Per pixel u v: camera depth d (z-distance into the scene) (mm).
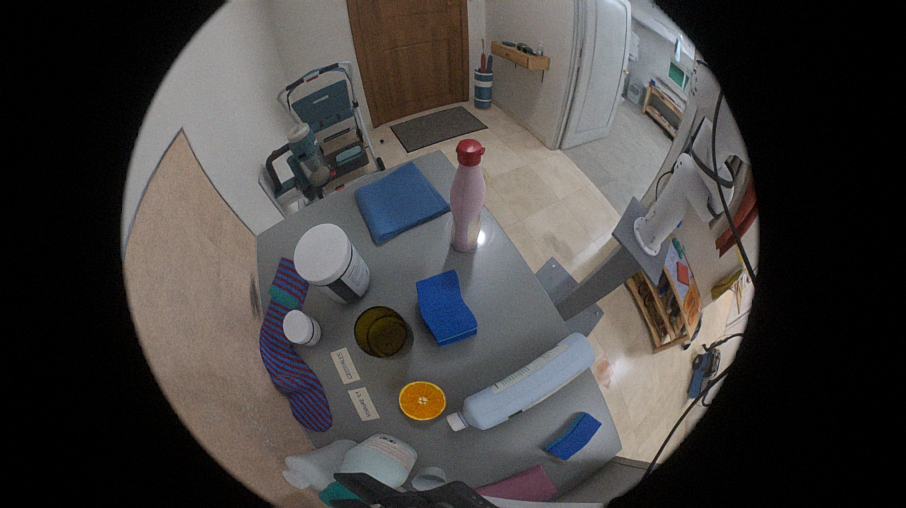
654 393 730
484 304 412
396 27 1365
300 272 326
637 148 2055
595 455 191
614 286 645
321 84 1536
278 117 1019
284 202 788
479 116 2219
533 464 226
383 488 67
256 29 441
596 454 192
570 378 269
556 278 1332
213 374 142
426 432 294
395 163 1901
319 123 1518
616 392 877
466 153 288
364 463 152
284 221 532
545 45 1213
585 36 873
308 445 239
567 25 854
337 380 344
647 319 1030
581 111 1576
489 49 1817
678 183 284
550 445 241
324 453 177
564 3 678
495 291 423
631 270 546
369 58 1549
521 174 1778
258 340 337
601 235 1472
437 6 1267
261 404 215
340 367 358
